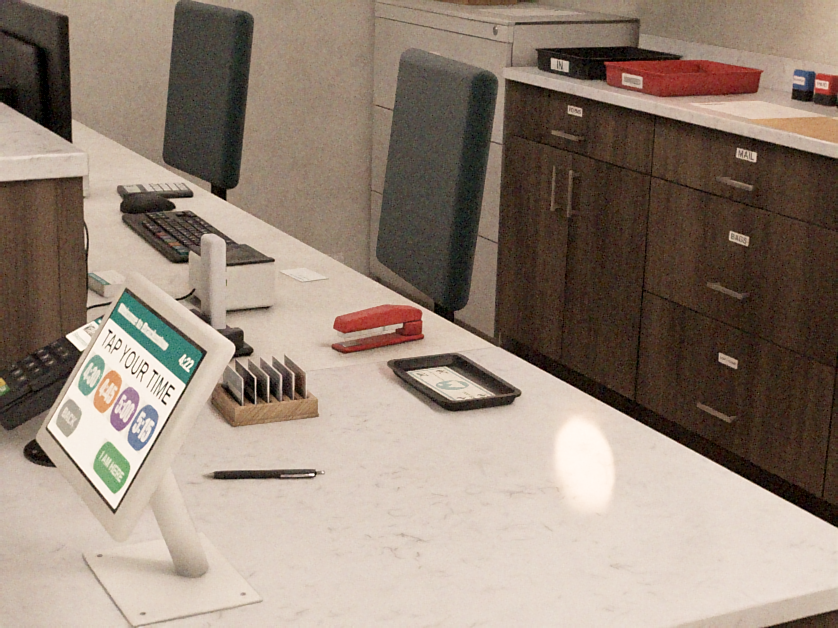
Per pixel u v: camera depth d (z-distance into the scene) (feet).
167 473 4.814
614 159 13.217
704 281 12.279
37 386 5.755
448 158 9.883
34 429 6.253
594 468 6.024
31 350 6.466
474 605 4.849
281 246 9.488
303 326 7.809
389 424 6.440
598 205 13.503
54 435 4.957
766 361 11.702
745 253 11.794
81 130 13.504
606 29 15.147
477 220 9.809
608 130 13.253
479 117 9.610
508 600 4.890
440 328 7.850
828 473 11.211
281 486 5.748
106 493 4.481
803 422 11.397
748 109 12.242
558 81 13.753
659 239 12.757
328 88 17.213
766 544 5.372
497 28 14.788
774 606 4.963
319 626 4.681
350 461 6.016
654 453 6.205
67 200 6.373
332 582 4.976
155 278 8.645
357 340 7.510
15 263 6.338
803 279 11.240
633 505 5.675
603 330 13.631
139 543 5.182
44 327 6.467
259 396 6.479
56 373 5.777
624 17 15.410
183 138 14.183
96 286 8.318
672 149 12.477
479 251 15.537
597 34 15.113
